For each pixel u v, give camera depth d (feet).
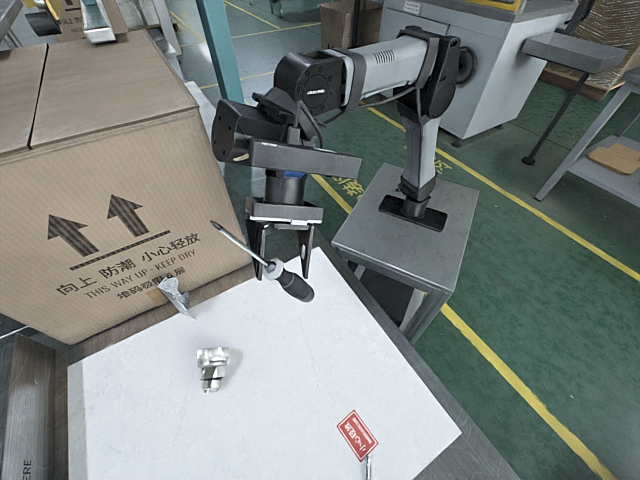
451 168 6.558
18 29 10.078
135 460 1.369
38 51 1.740
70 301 1.524
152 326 1.824
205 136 1.319
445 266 2.198
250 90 9.590
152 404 1.529
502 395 3.447
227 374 1.630
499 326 4.030
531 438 3.156
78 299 1.543
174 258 1.715
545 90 9.517
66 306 1.532
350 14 8.509
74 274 1.428
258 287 2.013
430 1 6.089
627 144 5.559
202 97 4.200
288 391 1.570
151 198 1.382
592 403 3.377
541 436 3.167
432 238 2.390
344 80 1.118
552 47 5.094
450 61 1.308
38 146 1.019
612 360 3.705
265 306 1.915
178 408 1.517
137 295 1.755
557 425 3.232
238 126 0.937
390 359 1.681
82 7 2.163
